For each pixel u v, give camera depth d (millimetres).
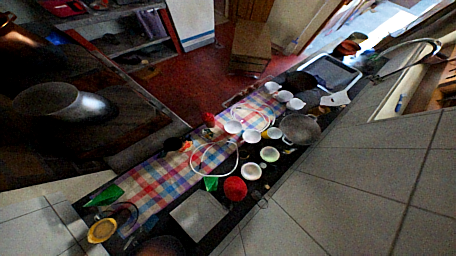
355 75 866
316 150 501
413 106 465
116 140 561
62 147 550
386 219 193
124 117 565
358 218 217
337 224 230
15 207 312
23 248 270
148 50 1775
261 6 1877
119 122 553
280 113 631
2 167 358
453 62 552
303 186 372
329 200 281
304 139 543
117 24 1419
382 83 654
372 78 686
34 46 527
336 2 1415
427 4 4190
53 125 519
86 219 384
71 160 527
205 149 513
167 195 432
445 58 598
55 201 375
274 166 466
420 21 841
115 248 363
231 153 518
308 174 405
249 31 1619
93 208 396
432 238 152
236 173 487
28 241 282
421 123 300
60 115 406
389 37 985
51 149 507
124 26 1401
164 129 765
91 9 1043
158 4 1195
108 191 395
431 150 236
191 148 468
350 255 185
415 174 219
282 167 516
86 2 1077
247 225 383
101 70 705
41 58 554
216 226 410
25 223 301
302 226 269
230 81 1770
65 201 392
